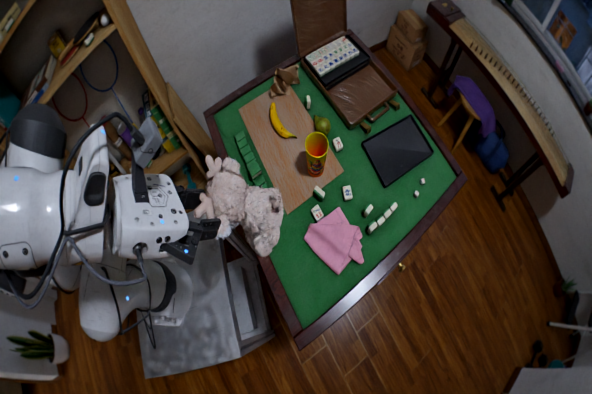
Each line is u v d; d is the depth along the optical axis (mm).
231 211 376
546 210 1291
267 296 1419
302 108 951
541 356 1023
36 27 432
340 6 983
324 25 1000
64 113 766
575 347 942
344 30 1073
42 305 1143
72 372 1114
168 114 985
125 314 377
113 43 789
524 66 1139
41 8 411
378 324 1332
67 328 1249
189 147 1225
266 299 1412
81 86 775
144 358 589
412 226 767
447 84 1984
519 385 929
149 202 252
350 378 1226
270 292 1427
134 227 216
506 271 1363
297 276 726
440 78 1713
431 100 1901
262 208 401
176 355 601
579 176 894
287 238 770
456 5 1454
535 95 1129
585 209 874
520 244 1423
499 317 1250
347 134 904
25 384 905
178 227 265
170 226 256
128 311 390
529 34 978
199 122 1527
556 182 942
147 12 836
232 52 1324
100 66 802
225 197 374
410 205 794
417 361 1227
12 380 526
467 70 1696
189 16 999
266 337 1075
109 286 338
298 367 1263
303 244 761
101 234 183
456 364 1185
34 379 772
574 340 997
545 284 1266
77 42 527
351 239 740
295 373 1250
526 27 992
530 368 931
